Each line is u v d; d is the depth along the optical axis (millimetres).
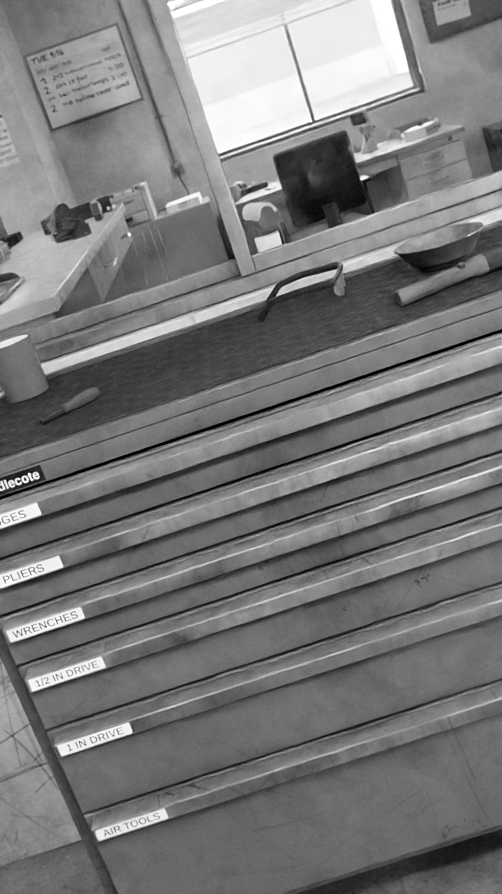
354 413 1522
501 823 1729
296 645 1620
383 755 1682
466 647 1636
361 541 1578
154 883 1726
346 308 1707
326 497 1555
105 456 1539
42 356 2077
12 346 1814
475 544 1552
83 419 1584
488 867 1905
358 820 1713
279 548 1537
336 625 1614
